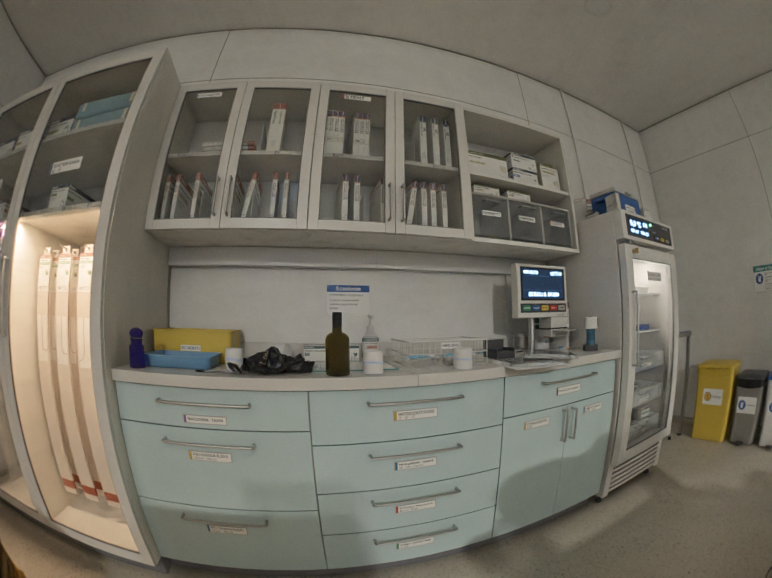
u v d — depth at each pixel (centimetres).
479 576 98.6
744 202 159.6
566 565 93.5
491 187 161.8
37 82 90.9
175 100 110.8
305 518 95.4
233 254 147.0
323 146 130.8
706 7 75.5
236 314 150.3
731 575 34.5
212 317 146.5
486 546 120.8
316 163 129.1
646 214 168.6
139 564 68.4
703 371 180.7
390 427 107.4
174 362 97.0
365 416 105.3
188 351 114.8
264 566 87.7
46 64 87.6
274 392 97.6
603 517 122.7
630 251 141.3
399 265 170.6
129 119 79.0
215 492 87.2
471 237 146.6
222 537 85.0
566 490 128.5
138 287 104.1
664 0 93.0
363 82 179.1
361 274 170.1
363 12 160.9
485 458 116.8
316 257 158.9
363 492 102.5
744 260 166.5
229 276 150.6
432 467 110.4
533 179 170.6
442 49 199.7
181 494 82.9
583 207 194.0
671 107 207.7
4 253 56.3
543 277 162.5
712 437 159.5
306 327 160.0
